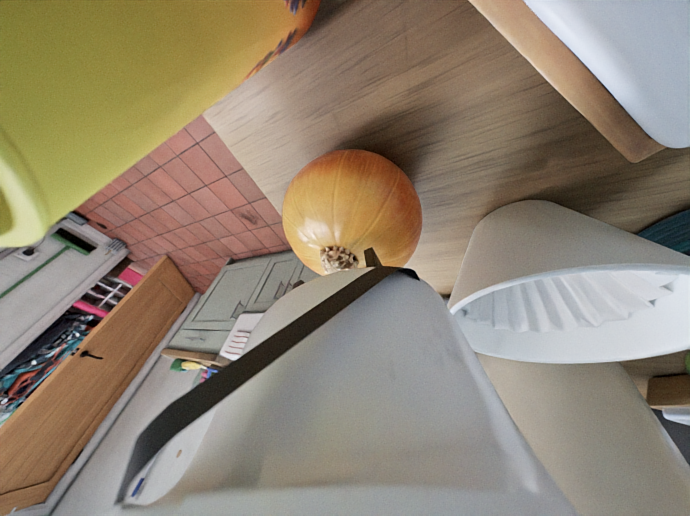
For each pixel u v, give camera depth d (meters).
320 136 0.131
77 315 2.759
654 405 0.270
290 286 1.338
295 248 0.130
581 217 0.105
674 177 0.111
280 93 0.117
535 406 0.200
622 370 0.207
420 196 0.148
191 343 1.395
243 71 0.055
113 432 1.992
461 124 0.112
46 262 1.798
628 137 0.075
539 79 0.093
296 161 0.147
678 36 0.063
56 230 1.873
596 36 0.052
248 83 0.116
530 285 0.154
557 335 0.141
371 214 0.099
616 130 0.074
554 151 0.113
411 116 0.113
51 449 1.638
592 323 0.129
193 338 1.349
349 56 0.100
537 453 0.183
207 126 1.056
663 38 0.061
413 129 0.118
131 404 2.135
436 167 0.131
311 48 0.100
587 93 0.069
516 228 0.113
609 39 0.052
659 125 0.062
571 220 0.102
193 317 1.589
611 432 0.170
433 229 0.168
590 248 0.081
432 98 0.106
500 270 0.096
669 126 0.062
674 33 0.063
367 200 0.097
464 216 0.154
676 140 0.064
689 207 0.120
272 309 0.066
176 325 2.618
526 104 0.101
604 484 0.155
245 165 0.157
